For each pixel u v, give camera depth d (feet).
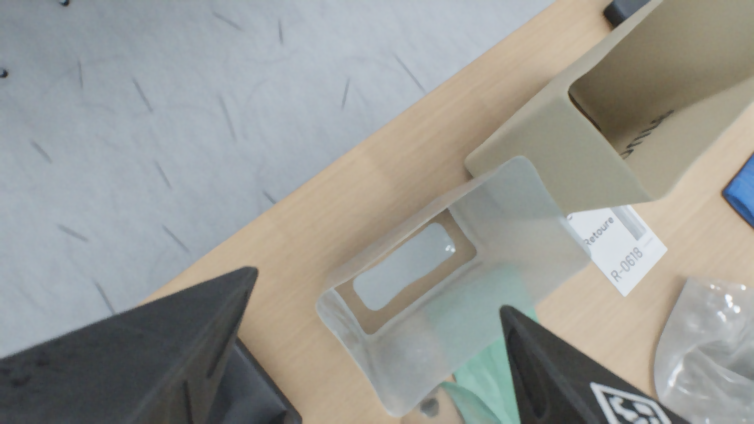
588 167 0.749
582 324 1.228
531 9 4.450
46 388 0.169
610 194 0.748
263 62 3.926
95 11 3.719
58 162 3.560
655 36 0.954
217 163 3.775
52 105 3.592
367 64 4.093
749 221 1.344
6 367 0.176
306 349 1.093
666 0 0.883
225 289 0.292
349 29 4.095
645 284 1.274
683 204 1.322
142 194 3.647
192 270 1.064
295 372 1.083
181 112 3.763
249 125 3.852
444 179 1.198
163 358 0.203
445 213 1.189
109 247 3.566
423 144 1.197
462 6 4.319
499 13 4.383
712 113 0.810
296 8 4.026
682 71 0.963
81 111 3.626
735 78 0.873
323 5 4.073
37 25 3.629
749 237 1.352
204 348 0.230
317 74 4.001
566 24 1.310
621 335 1.246
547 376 0.271
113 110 3.670
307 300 1.105
